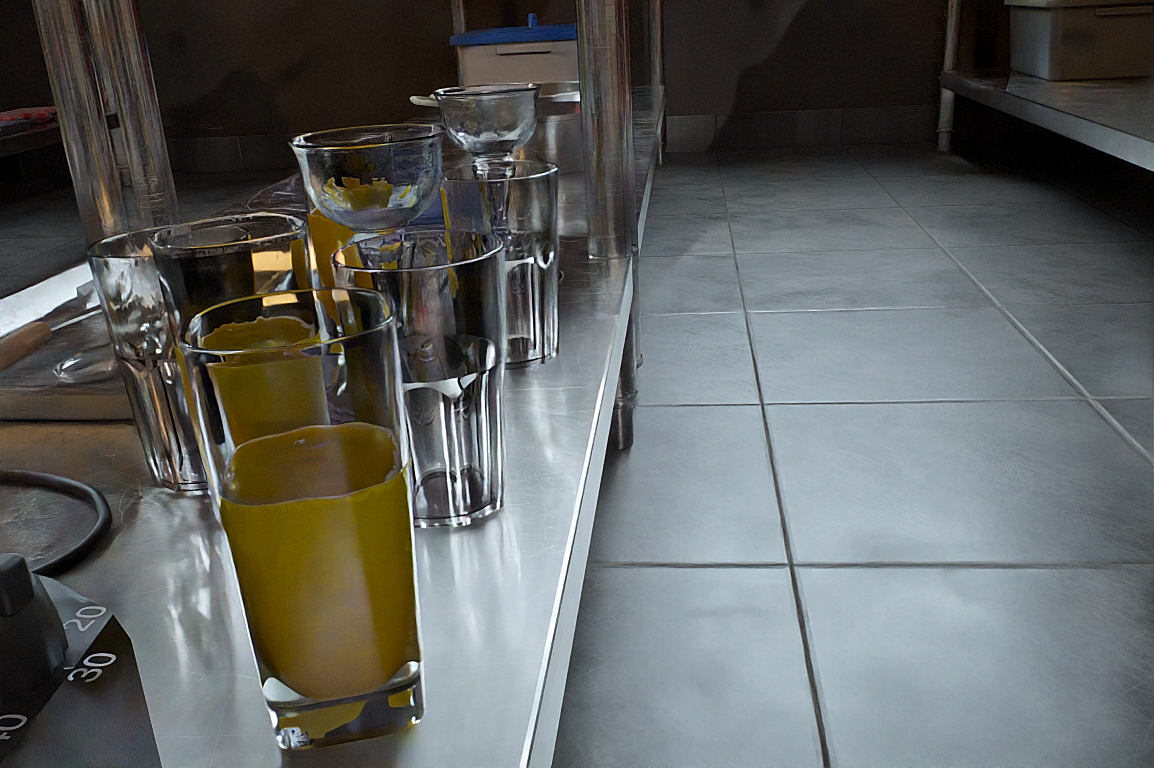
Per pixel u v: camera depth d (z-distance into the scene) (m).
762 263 1.721
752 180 2.445
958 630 0.735
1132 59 2.201
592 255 0.986
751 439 1.062
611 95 0.928
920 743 0.630
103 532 0.504
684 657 0.723
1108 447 0.998
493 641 0.408
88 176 1.000
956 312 1.417
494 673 0.388
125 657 0.254
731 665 0.712
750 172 2.549
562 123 1.397
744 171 2.567
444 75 2.916
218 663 0.404
